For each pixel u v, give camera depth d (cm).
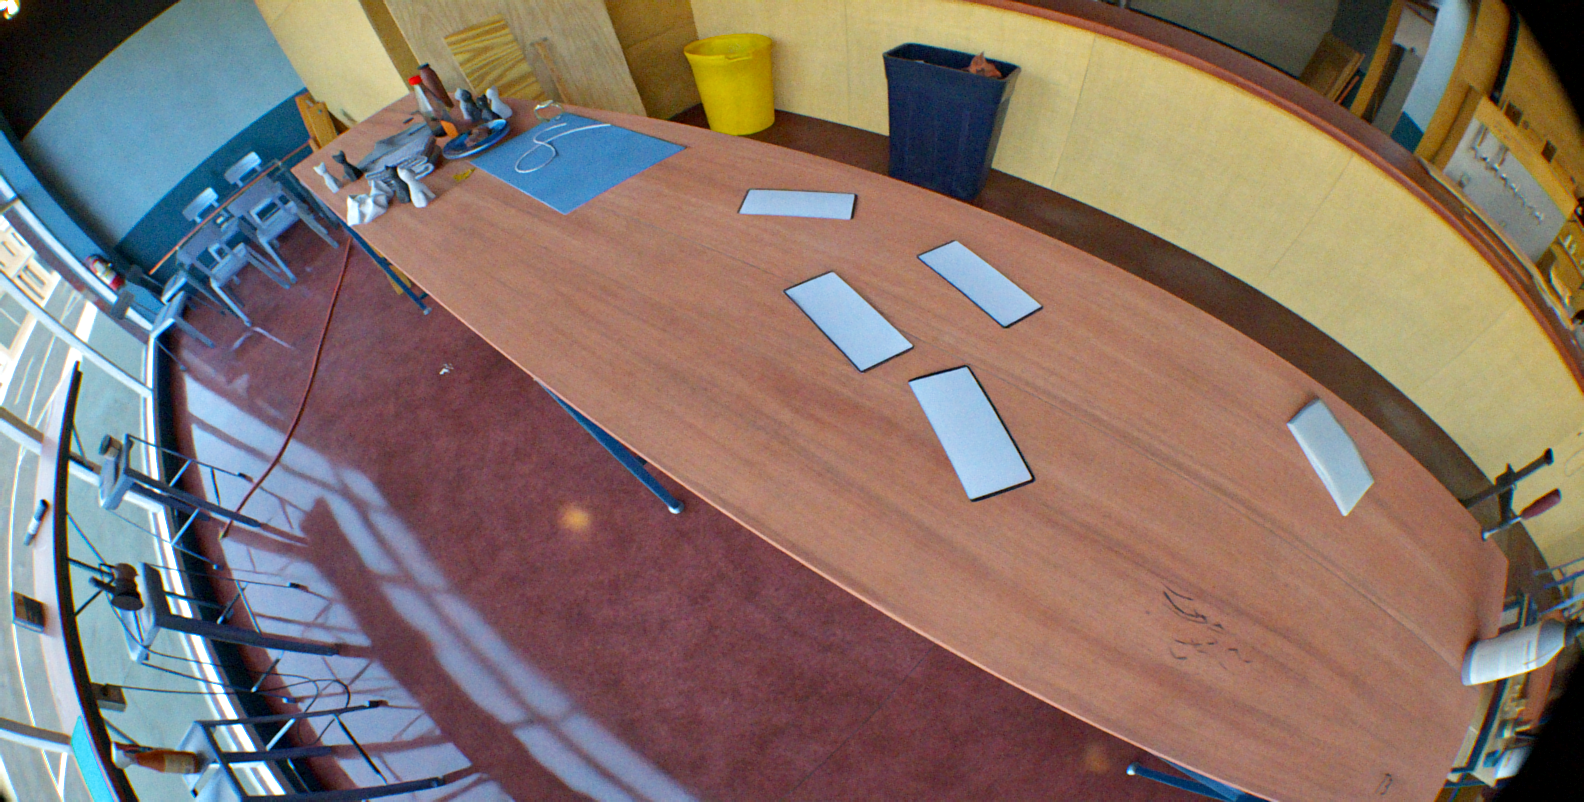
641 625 141.4
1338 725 23.1
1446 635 20.7
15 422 72.0
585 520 162.2
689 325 65.0
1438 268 87.2
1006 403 54.0
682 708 126.0
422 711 126.6
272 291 276.7
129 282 230.6
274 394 216.8
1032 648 39.5
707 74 244.1
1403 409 131.2
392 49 154.5
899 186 76.9
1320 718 25.0
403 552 160.7
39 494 69.1
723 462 54.1
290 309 257.9
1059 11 140.3
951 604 43.2
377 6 133.2
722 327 64.2
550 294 71.6
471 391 197.9
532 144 101.1
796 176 80.8
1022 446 51.0
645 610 144.0
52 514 62.6
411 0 138.1
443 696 130.0
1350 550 35.1
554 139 100.6
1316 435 43.2
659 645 137.5
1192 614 37.6
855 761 112.0
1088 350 56.4
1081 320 58.9
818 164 82.4
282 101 283.0
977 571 44.6
